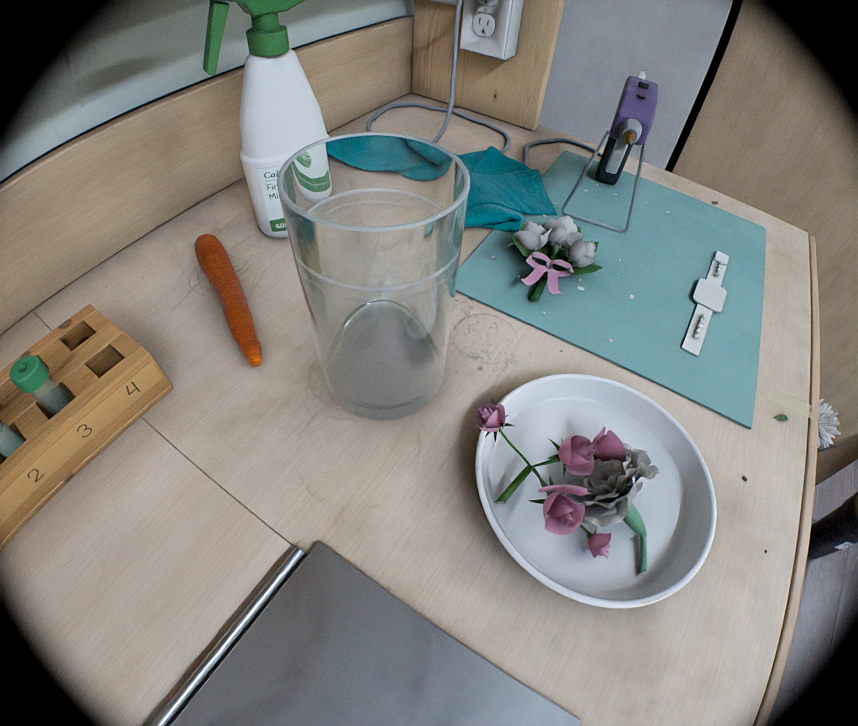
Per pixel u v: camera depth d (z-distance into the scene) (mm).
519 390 318
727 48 658
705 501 277
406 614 241
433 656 229
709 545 254
